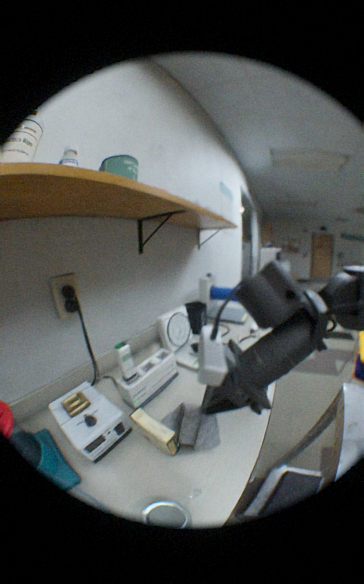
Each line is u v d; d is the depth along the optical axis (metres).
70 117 0.206
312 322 0.167
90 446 0.169
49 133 0.184
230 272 1.787
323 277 5.432
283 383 1.292
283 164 1.794
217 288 0.965
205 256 1.176
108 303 0.524
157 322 0.580
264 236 4.745
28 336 0.273
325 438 0.567
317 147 1.054
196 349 0.577
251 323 0.863
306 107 0.515
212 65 0.317
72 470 0.117
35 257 0.286
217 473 0.180
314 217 4.692
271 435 0.781
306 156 1.362
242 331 0.785
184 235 0.904
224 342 0.699
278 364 0.158
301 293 0.154
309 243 5.465
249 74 0.356
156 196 0.331
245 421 0.310
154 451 0.234
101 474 0.144
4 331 0.207
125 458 0.203
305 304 0.146
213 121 1.048
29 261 0.271
